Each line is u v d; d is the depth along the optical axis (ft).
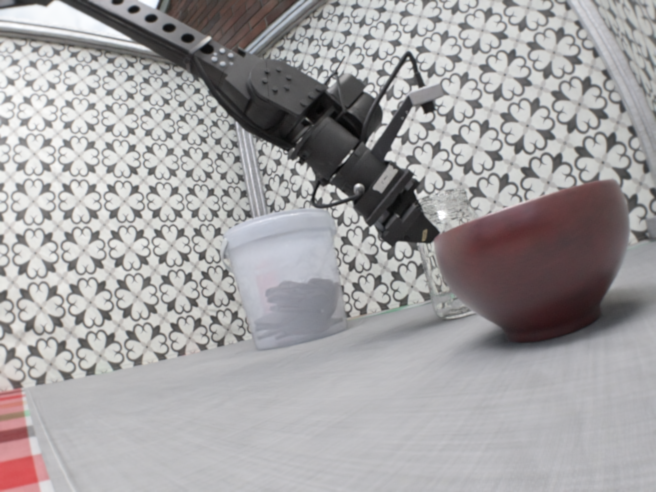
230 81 1.173
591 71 1.767
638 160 1.638
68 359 2.125
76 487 0.342
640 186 1.645
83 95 2.656
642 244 1.483
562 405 0.318
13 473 0.375
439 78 2.498
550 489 0.194
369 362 0.915
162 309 2.806
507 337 0.685
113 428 0.656
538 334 0.597
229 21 5.891
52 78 2.438
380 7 2.769
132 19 1.067
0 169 2.013
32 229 2.148
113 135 2.825
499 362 0.567
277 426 0.544
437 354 0.786
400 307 2.741
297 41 3.429
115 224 2.682
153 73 3.274
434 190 2.601
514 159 2.194
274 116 1.262
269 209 3.778
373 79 2.879
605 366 0.361
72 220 2.410
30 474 0.380
